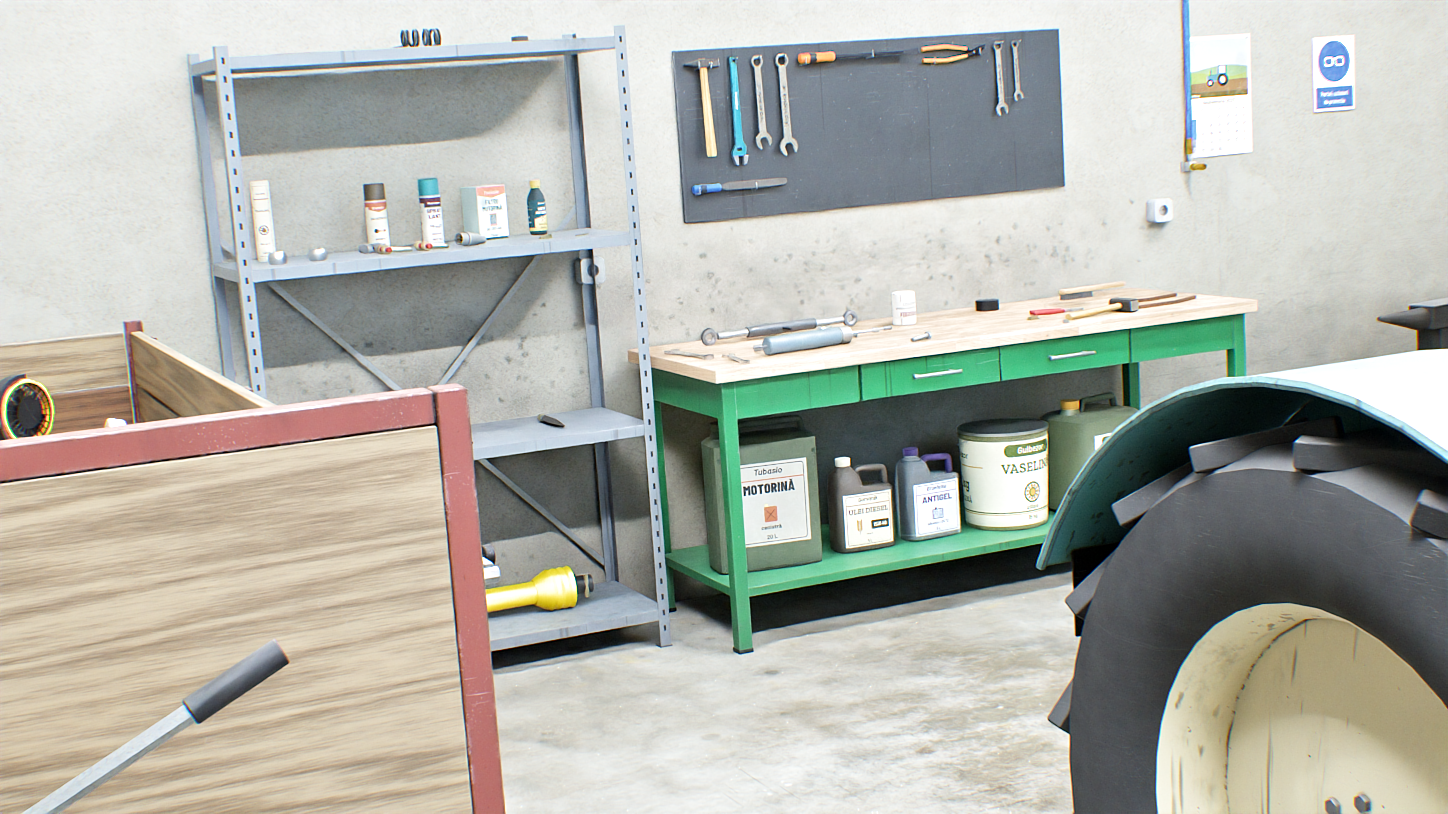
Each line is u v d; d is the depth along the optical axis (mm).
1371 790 2584
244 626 2161
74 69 5592
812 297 6662
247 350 5416
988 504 6407
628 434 5917
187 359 3983
